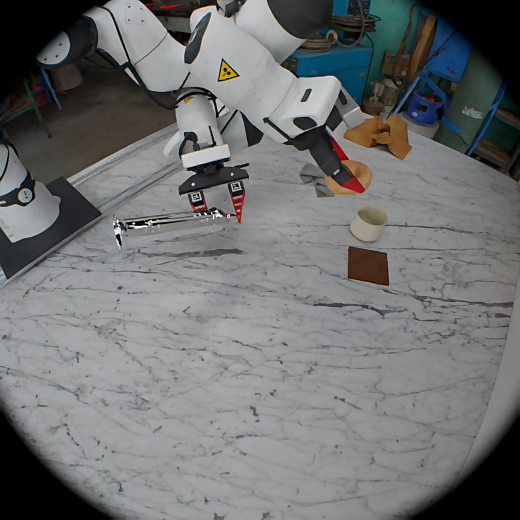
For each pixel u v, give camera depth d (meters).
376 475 0.397
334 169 0.376
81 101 3.045
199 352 0.524
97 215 0.703
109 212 0.753
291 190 0.831
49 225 0.675
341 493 0.383
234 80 0.302
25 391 0.455
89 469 0.387
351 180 0.395
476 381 0.487
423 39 1.559
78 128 2.587
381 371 0.506
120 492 0.371
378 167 0.920
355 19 1.511
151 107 2.840
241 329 0.555
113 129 2.541
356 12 1.574
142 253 0.671
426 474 0.391
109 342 0.530
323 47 1.568
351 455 0.418
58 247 0.676
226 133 0.607
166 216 0.430
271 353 0.526
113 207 0.757
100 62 4.142
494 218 0.782
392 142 0.948
